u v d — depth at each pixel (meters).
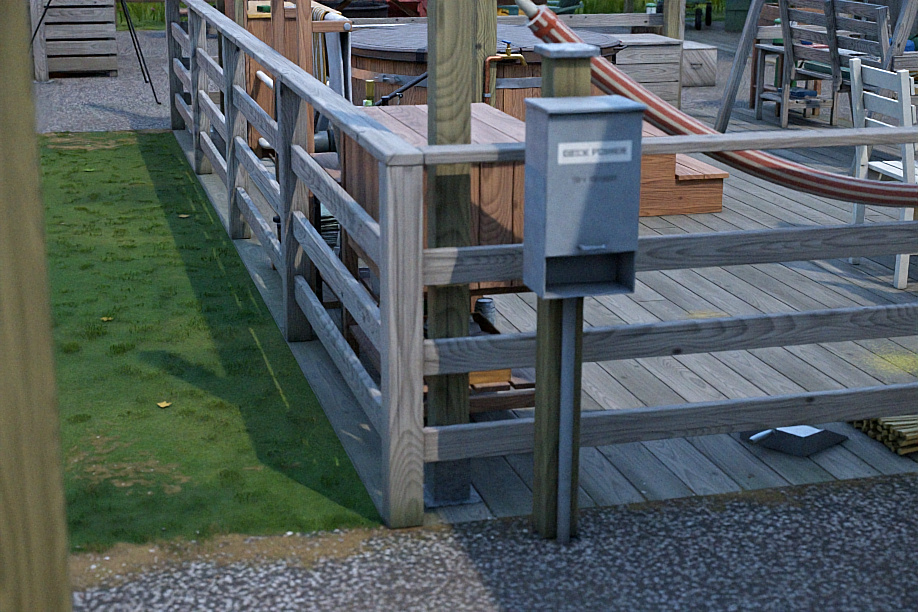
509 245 3.590
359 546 3.571
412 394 3.578
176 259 6.328
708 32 16.608
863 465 4.091
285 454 4.155
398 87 6.577
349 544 3.580
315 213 5.333
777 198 7.647
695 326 3.772
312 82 4.644
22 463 1.731
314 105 4.289
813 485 3.953
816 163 8.637
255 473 4.019
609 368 4.909
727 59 13.969
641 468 4.060
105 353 5.045
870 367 4.935
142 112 10.444
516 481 3.966
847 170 8.428
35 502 1.748
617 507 3.806
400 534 3.639
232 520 3.719
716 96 11.442
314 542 3.591
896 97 8.219
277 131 5.262
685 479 3.987
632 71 9.862
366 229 3.828
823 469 4.069
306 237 4.786
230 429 4.344
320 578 3.404
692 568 3.466
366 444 4.223
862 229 3.829
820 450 4.199
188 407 4.526
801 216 7.225
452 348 3.606
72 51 12.228
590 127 3.187
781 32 9.538
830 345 5.172
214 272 6.118
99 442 4.228
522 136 4.120
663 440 4.269
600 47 6.654
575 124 3.176
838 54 8.693
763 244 3.762
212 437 4.280
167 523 3.699
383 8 13.813
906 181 5.797
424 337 4.256
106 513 3.756
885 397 3.989
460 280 3.564
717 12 19.243
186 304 5.599
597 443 3.787
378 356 4.471
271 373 4.809
